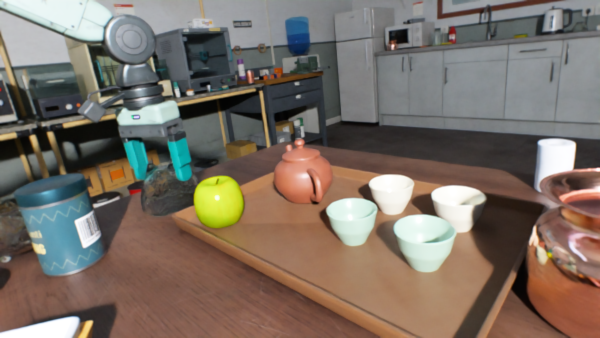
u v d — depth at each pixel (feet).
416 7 13.931
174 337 1.054
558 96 10.054
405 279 1.178
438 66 12.154
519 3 11.549
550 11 10.145
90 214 1.497
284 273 1.185
